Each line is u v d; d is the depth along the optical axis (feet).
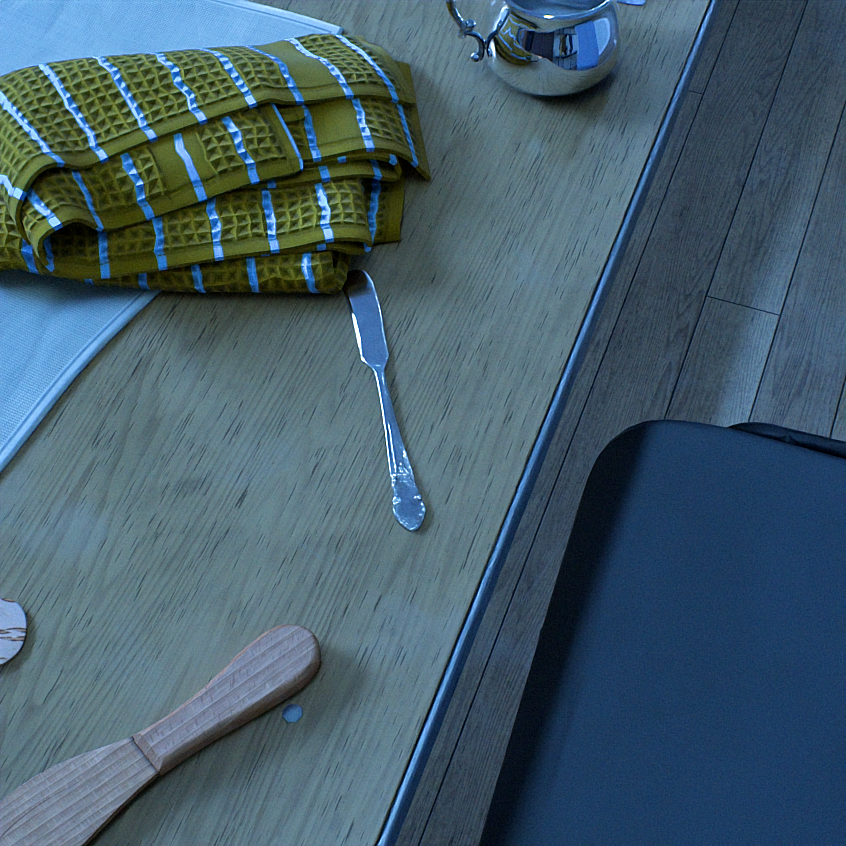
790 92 5.943
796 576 3.043
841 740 2.845
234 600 1.982
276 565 2.012
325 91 2.397
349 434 2.136
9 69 2.579
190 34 2.629
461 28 2.474
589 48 2.439
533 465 2.105
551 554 4.729
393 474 2.089
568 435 4.994
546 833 2.732
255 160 2.299
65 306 2.272
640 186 2.416
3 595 1.990
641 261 5.438
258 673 1.882
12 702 1.901
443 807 4.252
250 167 2.292
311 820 1.807
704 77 6.000
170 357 2.220
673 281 5.381
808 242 5.483
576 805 2.759
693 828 2.739
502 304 2.273
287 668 1.885
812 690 2.902
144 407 2.167
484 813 4.241
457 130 2.492
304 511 2.061
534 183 2.420
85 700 1.901
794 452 3.213
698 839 2.727
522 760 2.850
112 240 2.247
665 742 2.835
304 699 1.898
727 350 5.196
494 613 4.609
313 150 2.339
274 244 2.253
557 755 2.824
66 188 2.219
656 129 2.489
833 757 2.825
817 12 6.217
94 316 2.260
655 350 5.200
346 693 1.903
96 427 2.147
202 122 2.320
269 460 2.111
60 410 2.165
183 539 2.037
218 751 1.859
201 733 1.836
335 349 2.226
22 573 2.009
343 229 2.261
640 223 5.547
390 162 2.355
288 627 1.919
